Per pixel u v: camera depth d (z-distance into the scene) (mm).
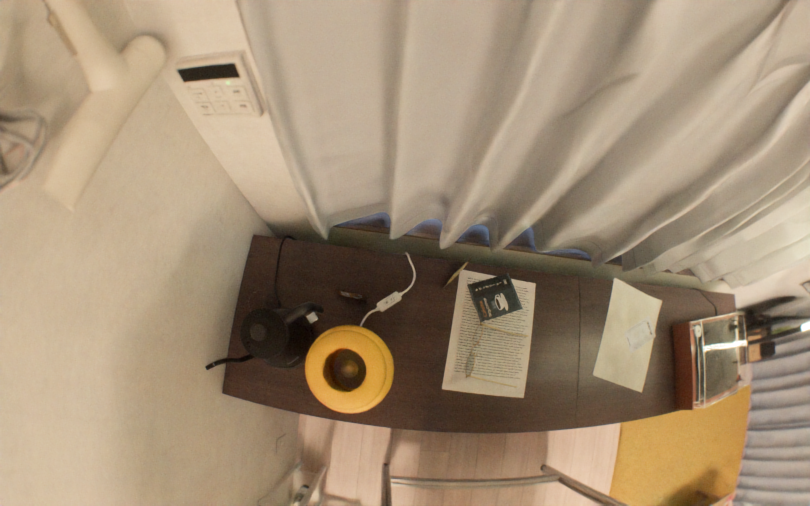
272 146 523
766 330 1186
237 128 475
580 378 732
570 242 766
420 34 278
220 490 576
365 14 304
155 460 360
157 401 402
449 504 1304
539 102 415
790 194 315
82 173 202
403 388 699
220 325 655
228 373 667
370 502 1282
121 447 282
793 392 1034
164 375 432
